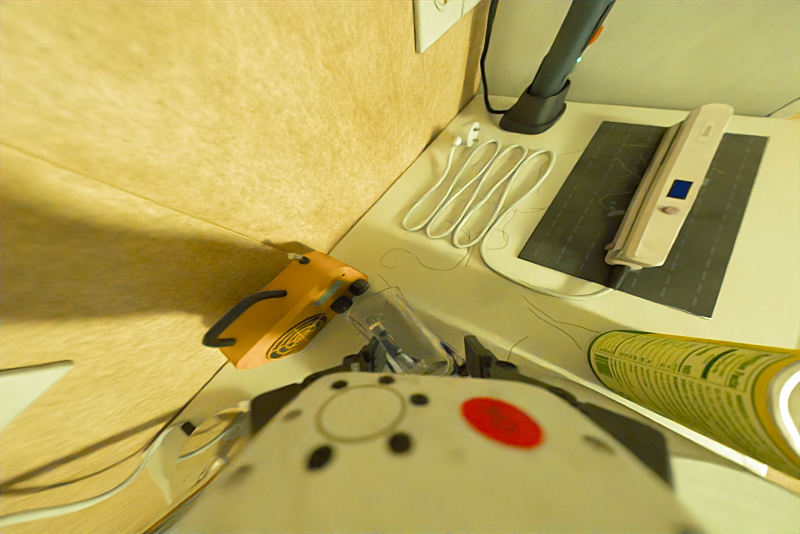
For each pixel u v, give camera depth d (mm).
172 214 117
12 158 72
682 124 216
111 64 76
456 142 275
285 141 143
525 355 180
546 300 194
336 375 83
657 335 141
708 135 196
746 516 72
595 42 237
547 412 58
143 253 117
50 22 64
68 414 134
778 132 219
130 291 122
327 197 208
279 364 218
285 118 134
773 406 78
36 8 62
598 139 255
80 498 182
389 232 260
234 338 147
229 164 124
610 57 242
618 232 200
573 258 203
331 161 185
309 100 140
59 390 123
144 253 117
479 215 246
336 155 186
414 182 287
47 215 84
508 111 291
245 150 127
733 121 234
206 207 128
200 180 118
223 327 126
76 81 73
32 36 64
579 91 284
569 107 290
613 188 225
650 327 171
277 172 151
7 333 94
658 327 170
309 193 187
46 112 72
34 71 67
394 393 67
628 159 236
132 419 177
